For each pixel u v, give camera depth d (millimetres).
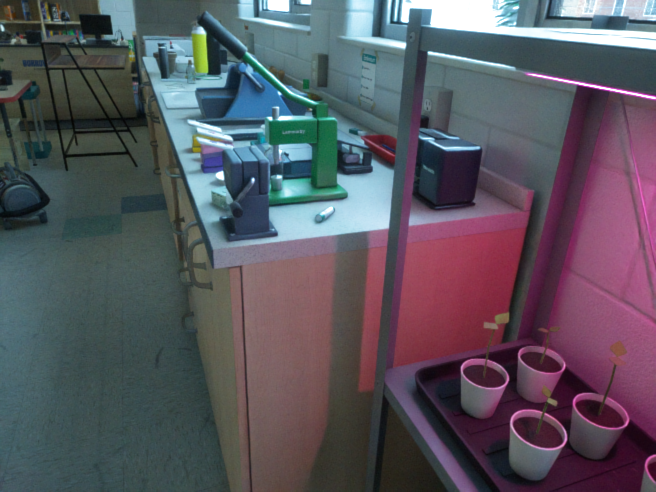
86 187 3499
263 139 1253
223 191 922
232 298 816
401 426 1095
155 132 3259
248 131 1465
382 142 1355
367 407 1033
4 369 1785
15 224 2901
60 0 7525
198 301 1499
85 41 5385
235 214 736
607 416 719
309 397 964
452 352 1053
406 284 931
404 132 693
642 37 506
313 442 1020
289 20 2706
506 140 1033
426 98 1221
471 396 774
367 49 1579
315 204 952
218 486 1387
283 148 1151
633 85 372
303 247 820
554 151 918
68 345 1920
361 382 996
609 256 833
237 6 3271
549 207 875
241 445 957
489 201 1001
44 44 3423
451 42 573
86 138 4689
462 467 712
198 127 1223
